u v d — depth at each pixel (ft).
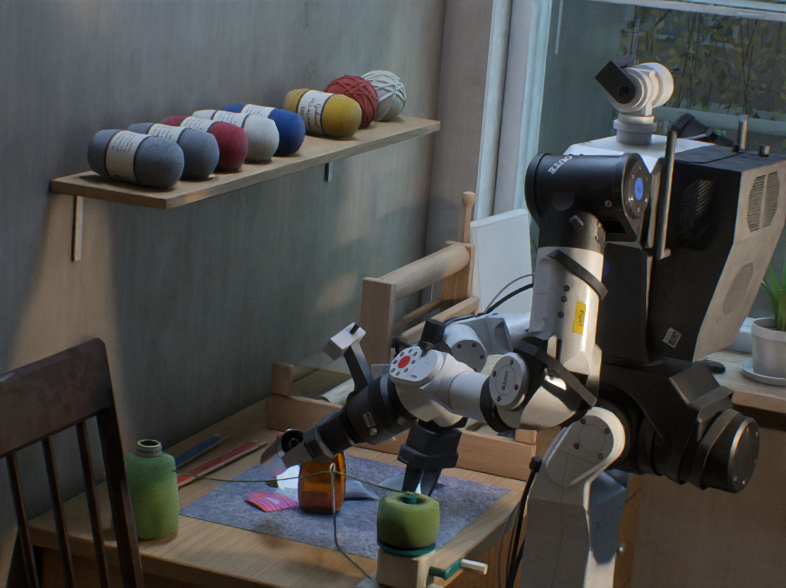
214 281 11.355
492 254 12.774
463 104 14.206
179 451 11.072
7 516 9.647
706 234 8.846
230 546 9.687
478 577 12.412
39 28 9.206
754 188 8.886
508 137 14.466
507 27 14.271
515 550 9.751
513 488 10.905
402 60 13.508
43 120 9.368
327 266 12.869
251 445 11.165
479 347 10.090
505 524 9.917
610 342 9.212
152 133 9.789
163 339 10.880
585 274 8.504
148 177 9.408
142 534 9.595
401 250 14.080
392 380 9.246
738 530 13.993
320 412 11.459
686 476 9.294
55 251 9.664
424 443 10.248
